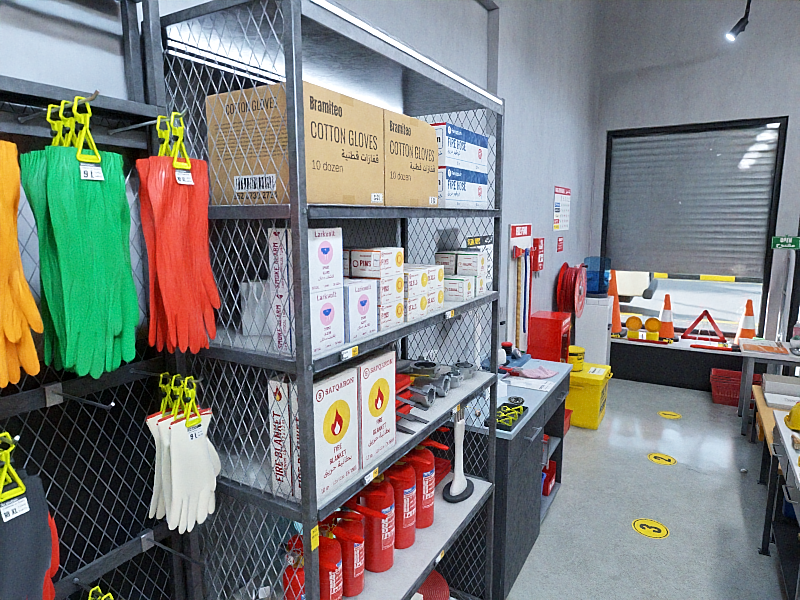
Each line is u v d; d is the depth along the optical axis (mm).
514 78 3390
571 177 5043
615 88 5848
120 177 868
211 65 1294
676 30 5478
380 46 1190
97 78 1100
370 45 1156
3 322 739
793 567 2383
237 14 1049
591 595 2471
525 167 3741
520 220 3735
